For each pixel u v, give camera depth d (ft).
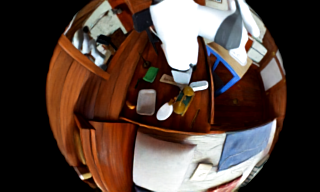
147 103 1.284
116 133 1.070
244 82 3.452
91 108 0.679
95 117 0.735
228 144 1.113
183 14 0.216
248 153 0.706
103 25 0.498
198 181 0.888
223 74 3.998
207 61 1.236
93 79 0.694
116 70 1.111
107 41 0.721
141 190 0.764
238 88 3.485
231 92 3.552
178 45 0.412
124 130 1.299
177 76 0.810
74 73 0.374
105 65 0.832
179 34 0.326
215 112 3.476
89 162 0.176
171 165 0.974
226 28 0.223
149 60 1.615
